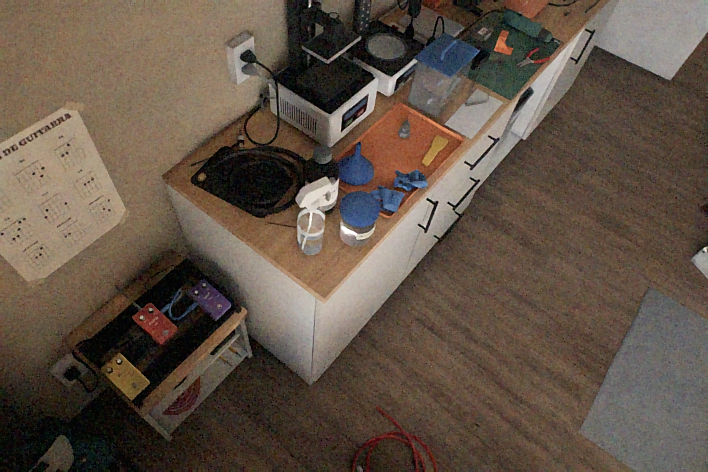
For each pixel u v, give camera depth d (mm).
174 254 1691
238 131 1549
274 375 1958
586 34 2214
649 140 2795
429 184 1485
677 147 2780
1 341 1319
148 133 1308
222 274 1708
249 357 1978
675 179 2650
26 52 941
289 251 1331
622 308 2217
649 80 3076
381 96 1675
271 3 1394
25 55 942
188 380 1678
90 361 1422
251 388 1926
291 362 1893
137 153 1318
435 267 2267
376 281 1696
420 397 1949
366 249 1350
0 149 1009
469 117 1647
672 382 2044
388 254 1601
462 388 1979
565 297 2228
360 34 1684
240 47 1345
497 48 1840
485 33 1892
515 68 1793
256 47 1450
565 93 2961
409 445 1840
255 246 1333
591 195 2554
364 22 1660
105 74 1104
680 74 3127
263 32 1437
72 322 1507
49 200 1178
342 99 1452
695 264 2354
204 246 1628
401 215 1418
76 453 1482
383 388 1959
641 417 1959
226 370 1888
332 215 1403
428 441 1864
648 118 2891
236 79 1411
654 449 1898
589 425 1930
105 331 1463
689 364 2091
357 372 1986
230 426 1847
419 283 2218
